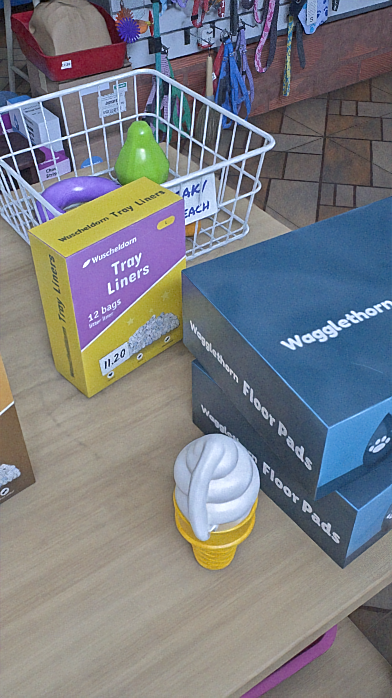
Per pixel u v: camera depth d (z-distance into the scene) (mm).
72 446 625
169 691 470
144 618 508
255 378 500
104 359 651
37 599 519
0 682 475
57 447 625
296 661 981
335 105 2956
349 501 486
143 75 2467
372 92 3050
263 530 561
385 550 546
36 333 737
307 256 563
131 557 544
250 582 528
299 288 533
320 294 527
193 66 2570
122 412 655
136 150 883
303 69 2890
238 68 2575
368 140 2720
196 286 537
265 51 2723
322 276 544
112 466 609
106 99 2253
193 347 587
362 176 2516
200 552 518
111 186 884
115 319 634
